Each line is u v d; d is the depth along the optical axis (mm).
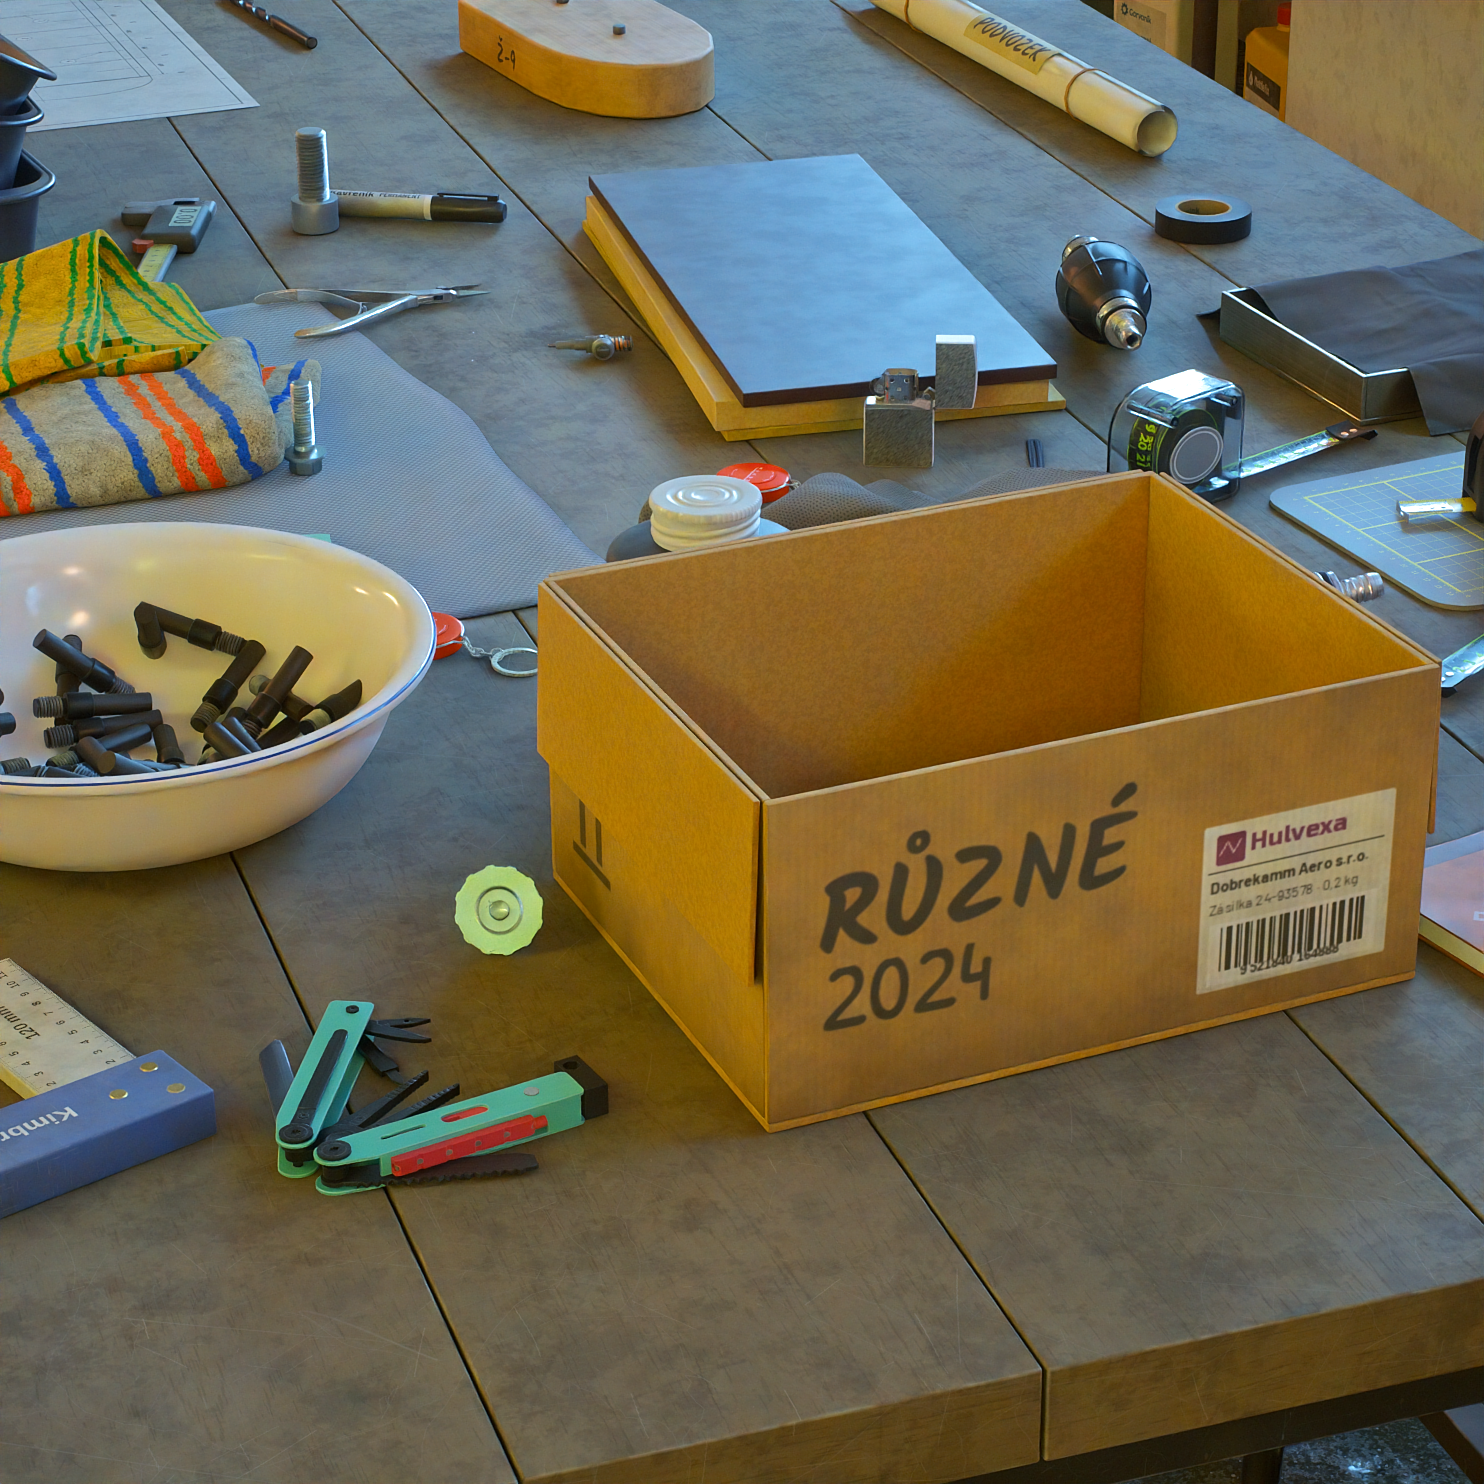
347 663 1685
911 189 2456
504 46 2696
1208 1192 1349
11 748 1674
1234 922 1438
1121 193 2444
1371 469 1986
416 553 1894
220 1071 1432
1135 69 2718
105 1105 1371
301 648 1668
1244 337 2154
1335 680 1497
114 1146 1359
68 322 2110
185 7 2902
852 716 1599
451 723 1714
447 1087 1419
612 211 2313
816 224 2281
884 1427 1238
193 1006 1477
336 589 1696
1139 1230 1327
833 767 1606
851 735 1603
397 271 2310
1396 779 1442
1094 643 1636
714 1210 1340
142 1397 1240
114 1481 1198
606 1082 1395
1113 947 1418
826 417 2046
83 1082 1386
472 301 2257
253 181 2484
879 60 2746
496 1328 1274
